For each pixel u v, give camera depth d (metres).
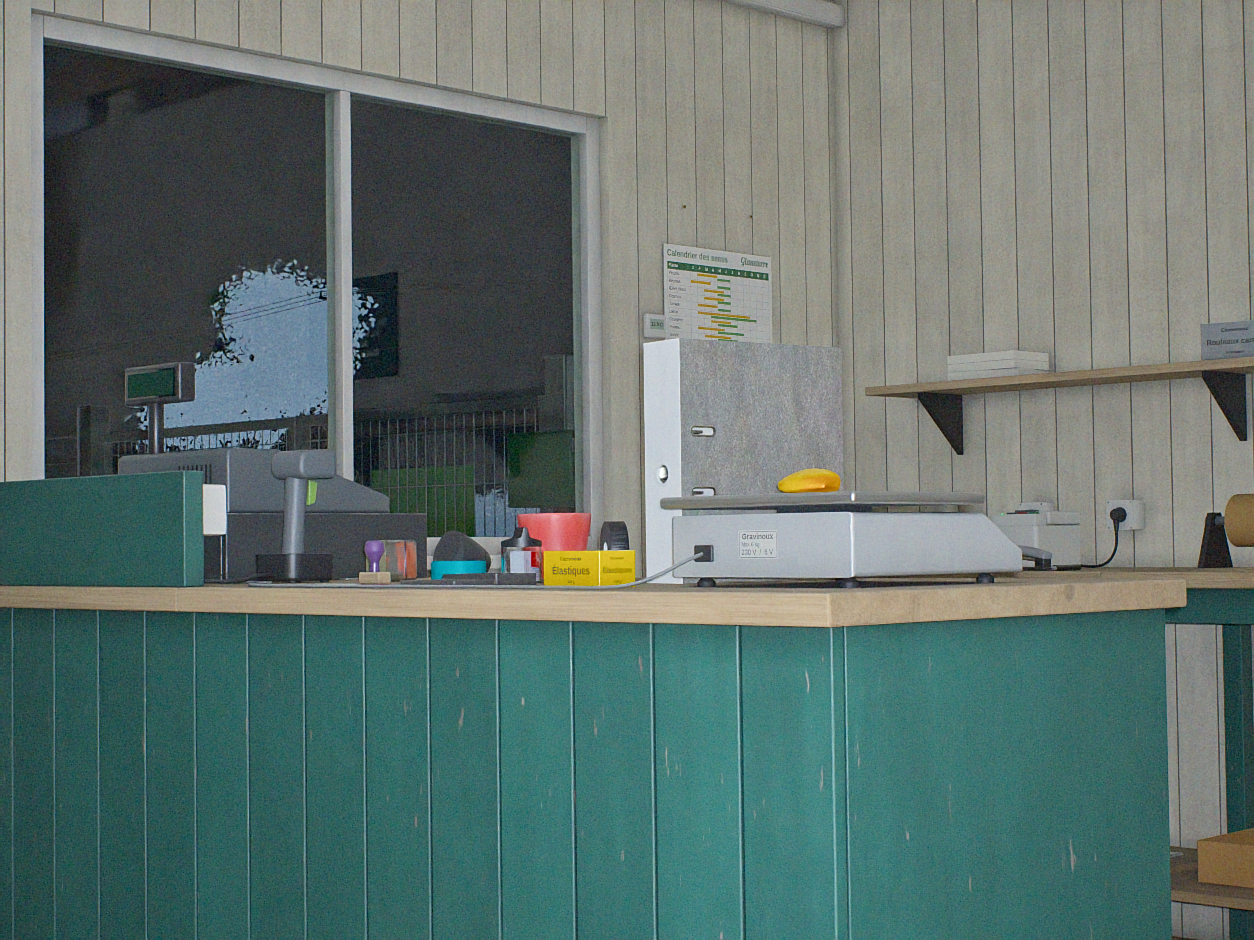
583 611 2.380
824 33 5.898
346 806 2.734
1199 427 5.089
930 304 5.669
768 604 2.183
